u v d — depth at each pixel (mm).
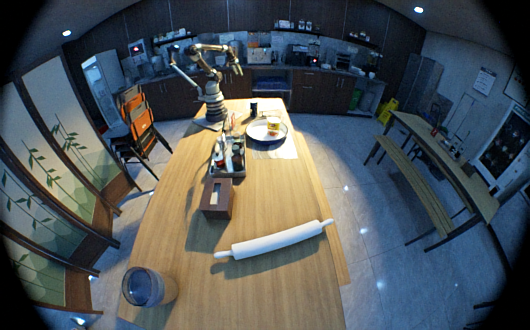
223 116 1003
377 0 1396
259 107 1202
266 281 366
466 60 901
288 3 1728
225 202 480
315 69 2093
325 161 1817
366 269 884
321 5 1712
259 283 361
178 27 1851
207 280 358
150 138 1396
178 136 2227
